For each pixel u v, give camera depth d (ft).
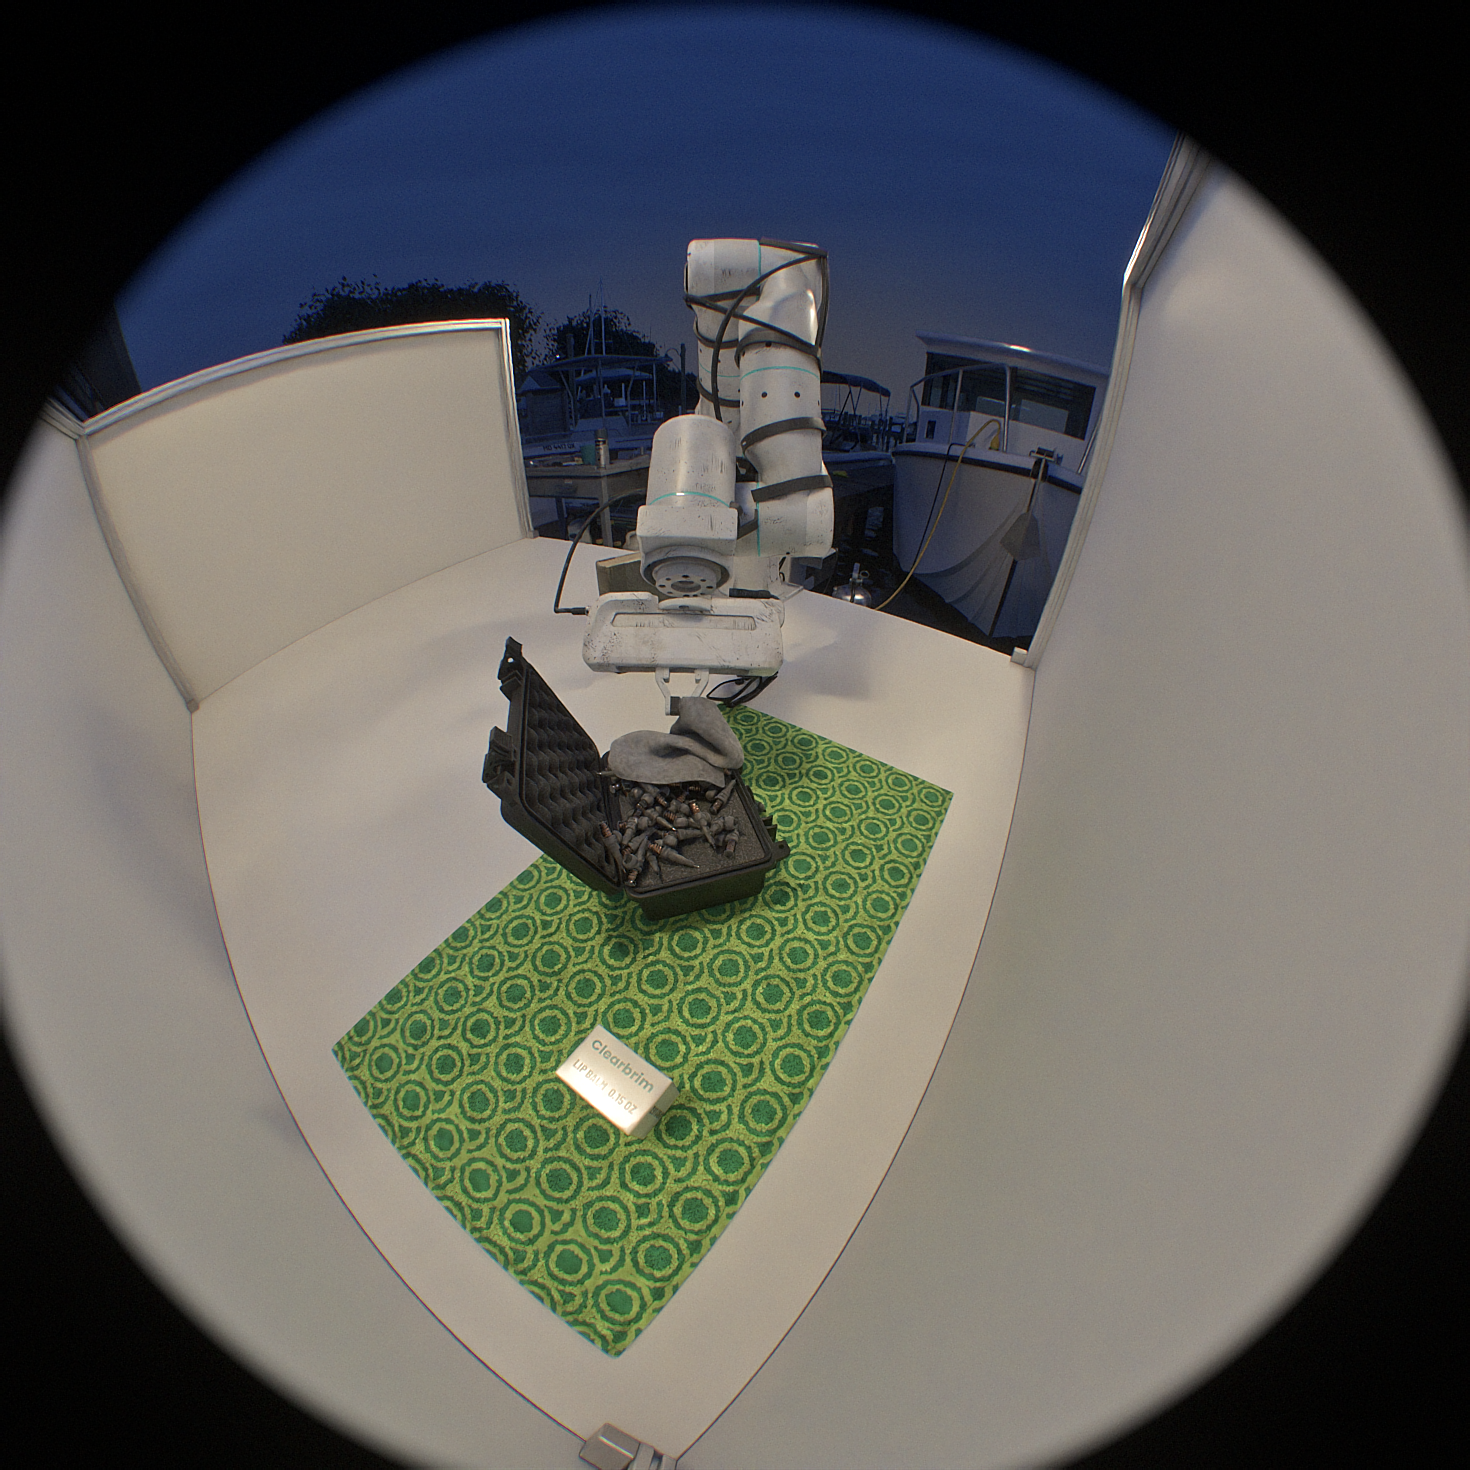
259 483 2.297
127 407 0.945
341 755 2.039
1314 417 0.217
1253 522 0.415
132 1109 0.281
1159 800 0.602
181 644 2.218
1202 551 0.611
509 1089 1.023
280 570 2.820
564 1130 0.960
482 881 1.549
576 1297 0.629
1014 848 1.560
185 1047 0.574
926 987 1.301
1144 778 0.691
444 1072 1.026
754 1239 0.784
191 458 1.667
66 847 0.456
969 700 2.500
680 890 1.298
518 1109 0.985
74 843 0.498
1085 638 1.569
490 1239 0.706
